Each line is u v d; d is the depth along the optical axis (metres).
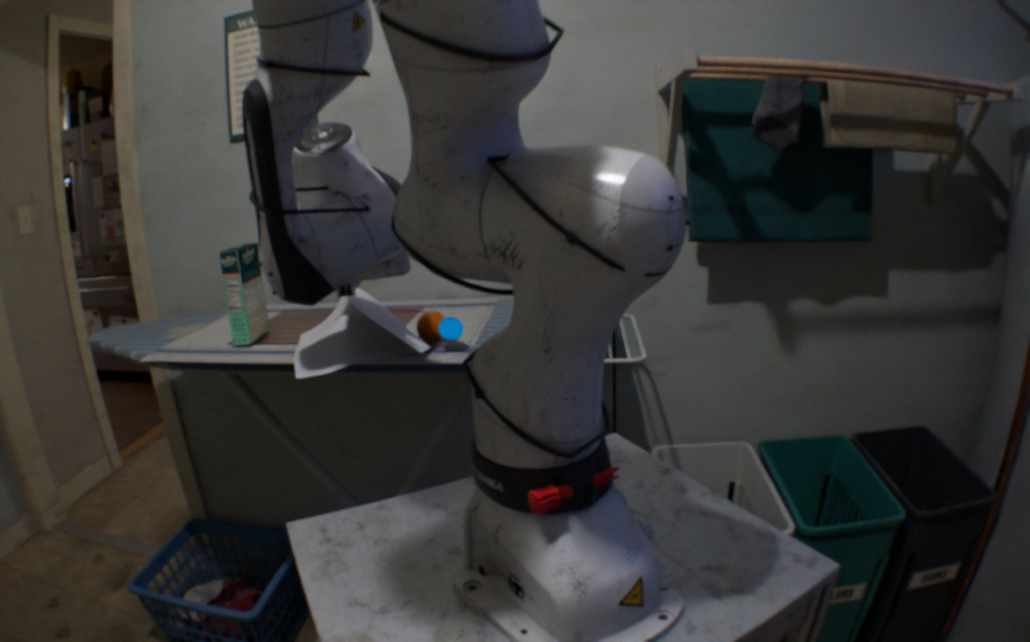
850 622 0.936
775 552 0.511
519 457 0.461
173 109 1.249
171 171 1.289
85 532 1.776
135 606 1.430
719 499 0.619
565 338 0.423
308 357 0.911
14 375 1.685
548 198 0.387
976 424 1.174
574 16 1.092
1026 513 0.791
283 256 0.580
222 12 1.173
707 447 1.238
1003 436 0.882
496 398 0.457
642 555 0.446
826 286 1.156
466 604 0.490
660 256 0.380
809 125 0.993
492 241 0.424
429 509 0.651
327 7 0.456
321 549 0.576
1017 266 0.856
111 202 3.104
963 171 1.037
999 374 0.925
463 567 0.531
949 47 0.970
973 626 0.882
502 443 0.465
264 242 0.592
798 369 1.210
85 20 2.012
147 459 2.405
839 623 0.939
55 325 1.996
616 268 0.377
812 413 1.231
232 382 1.131
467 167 0.426
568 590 0.417
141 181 1.308
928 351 1.153
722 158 1.036
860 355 1.181
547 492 0.437
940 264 1.100
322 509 1.471
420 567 0.547
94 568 1.580
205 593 1.395
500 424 0.461
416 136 0.410
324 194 0.662
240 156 1.257
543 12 1.098
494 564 0.485
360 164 0.640
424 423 1.360
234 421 1.440
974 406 1.164
